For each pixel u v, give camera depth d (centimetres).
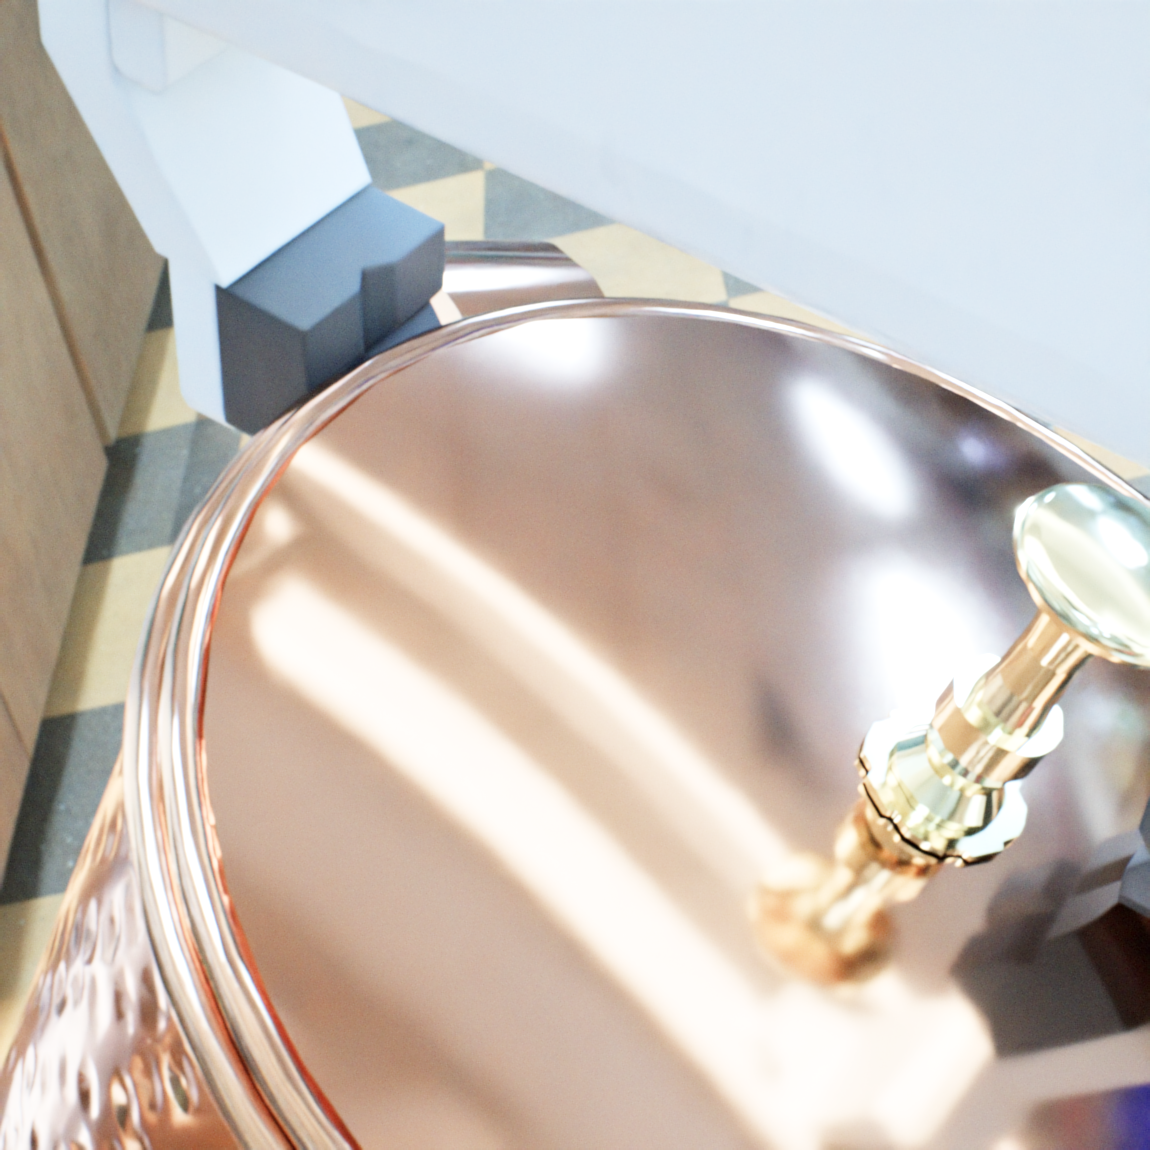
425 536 16.7
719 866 15.6
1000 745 16.0
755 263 13.9
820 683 17.1
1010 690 15.9
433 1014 14.1
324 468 16.9
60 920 18.1
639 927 15.0
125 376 277.1
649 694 16.3
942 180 12.7
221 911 14.1
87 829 217.4
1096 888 17.0
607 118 13.8
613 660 16.4
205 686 15.2
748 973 15.1
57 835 217.4
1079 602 14.9
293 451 17.0
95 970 16.0
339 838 14.7
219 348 18.7
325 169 19.0
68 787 224.0
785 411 19.5
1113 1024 16.2
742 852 15.7
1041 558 15.0
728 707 16.5
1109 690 18.7
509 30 13.8
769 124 13.2
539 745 15.7
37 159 256.5
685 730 16.2
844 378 20.4
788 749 16.5
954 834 16.5
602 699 16.2
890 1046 15.2
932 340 13.5
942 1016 15.6
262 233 18.5
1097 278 12.6
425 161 350.4
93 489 253.1
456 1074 13.9
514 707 15.8
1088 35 11.8
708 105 13.3
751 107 13.2
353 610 16.0
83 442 253.0
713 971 15.0
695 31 13.1
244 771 14.8
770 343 20.4
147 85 17.1
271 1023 13.7
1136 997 16.5
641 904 15.1
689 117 13.4
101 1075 15.8
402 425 17.6
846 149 13.0
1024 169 12.4
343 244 18.8
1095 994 16.3
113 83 17.3
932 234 13.0
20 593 219.7
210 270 18.2
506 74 14.0
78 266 265.6
